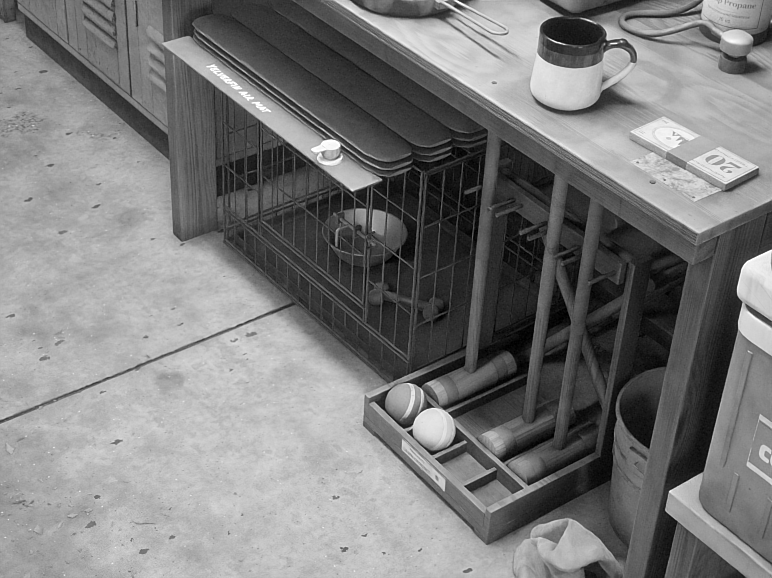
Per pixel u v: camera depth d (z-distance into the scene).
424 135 2.398
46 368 2.691
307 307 2.877
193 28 2.775
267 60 2.581
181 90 2.833
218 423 2.592
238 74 2.605
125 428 2.570
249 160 3.184
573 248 2.285
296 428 2.591
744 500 1.832
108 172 3.241
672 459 1.984
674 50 2.086
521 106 1.933
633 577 2.138
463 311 2.876
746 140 1.889
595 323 2.539
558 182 2.221
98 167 3.255
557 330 2.855
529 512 2.412
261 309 2.865
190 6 2.745
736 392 1.778
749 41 2.010
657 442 1.988
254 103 2.524
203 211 3.029
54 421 2.576
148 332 2.790
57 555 2.323
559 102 1.910
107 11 3.250
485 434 2.483
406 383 2.552
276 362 2.736
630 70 1.908
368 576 2.318
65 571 2.297
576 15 2.163
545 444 2.513
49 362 2.705
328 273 2.744
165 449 2.531
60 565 2.306
